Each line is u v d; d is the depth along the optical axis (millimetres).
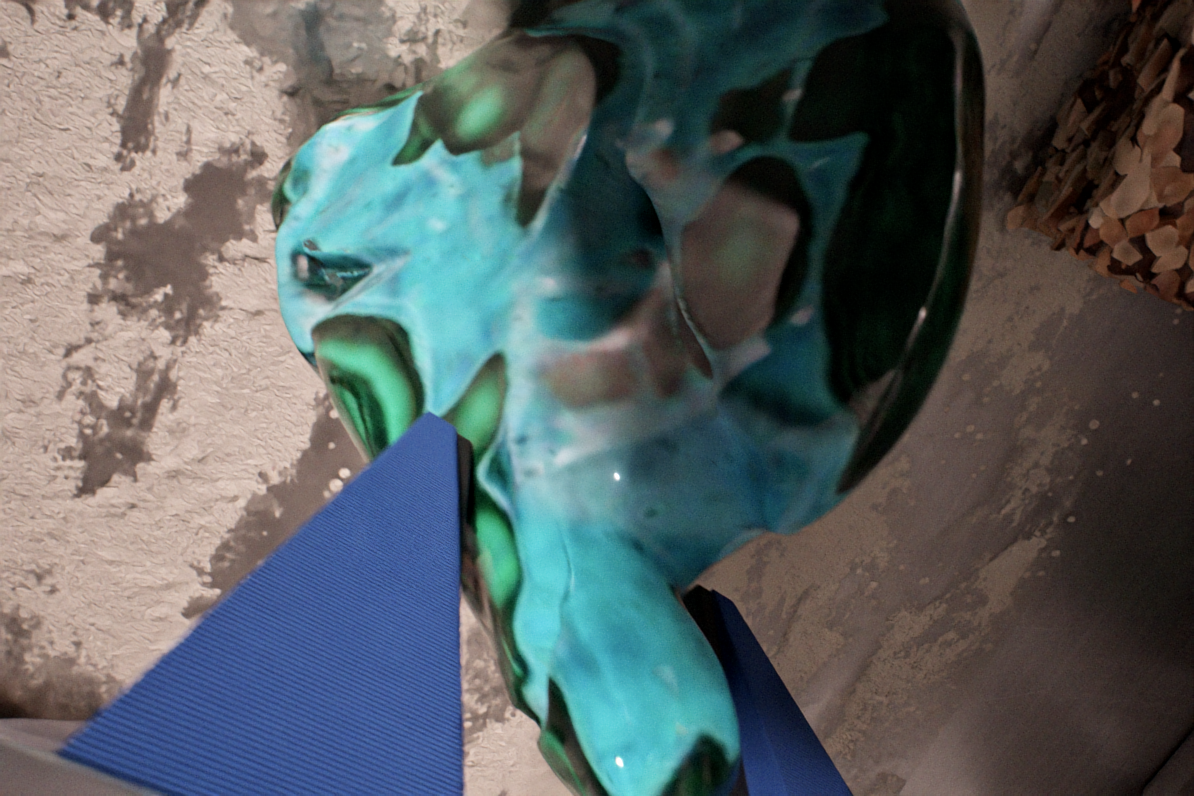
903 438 214
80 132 146
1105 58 172
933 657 254
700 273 90
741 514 85
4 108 142
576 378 91
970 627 252
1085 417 224
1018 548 240
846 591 235
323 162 138
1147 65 162
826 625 239
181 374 168
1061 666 270
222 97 148
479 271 105
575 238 104
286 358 171
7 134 144
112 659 195
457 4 149
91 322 161
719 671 81
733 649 97
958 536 234
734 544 89
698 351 89
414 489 76
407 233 117
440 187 121
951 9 112
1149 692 286
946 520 230
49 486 173
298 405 176
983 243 193
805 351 81
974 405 214
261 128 151
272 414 176
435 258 111
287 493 186
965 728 274
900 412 83
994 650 259
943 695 264
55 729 202
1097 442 229
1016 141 183
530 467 84
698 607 100
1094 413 224
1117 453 232
